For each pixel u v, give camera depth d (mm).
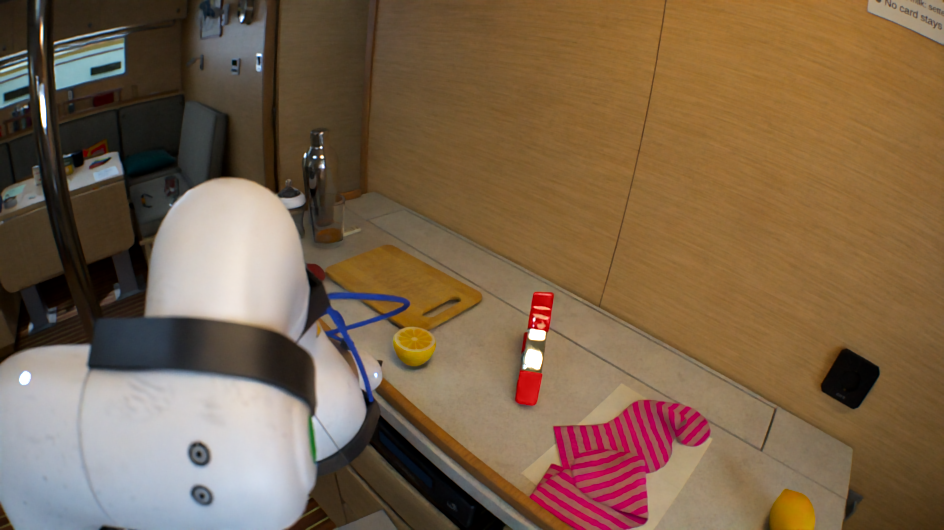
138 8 2080
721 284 647
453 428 541
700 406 608
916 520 414
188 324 131
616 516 437
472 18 818
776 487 464
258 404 131
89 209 1639
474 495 477
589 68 691
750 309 620
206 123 2050
